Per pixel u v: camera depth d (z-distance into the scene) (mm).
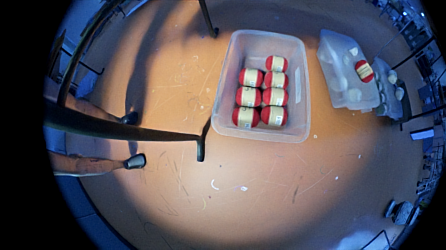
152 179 371
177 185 374
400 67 590
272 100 394
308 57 520
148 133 150
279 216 340
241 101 397
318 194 358
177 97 470
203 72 498
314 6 685
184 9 673
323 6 705
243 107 395
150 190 354
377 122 427
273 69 446
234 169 398
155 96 474
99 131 56
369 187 328
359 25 684
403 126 400
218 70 499
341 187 356
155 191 355
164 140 198
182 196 361
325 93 471
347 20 675
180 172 390
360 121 433
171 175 384
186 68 507
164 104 463
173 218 321
